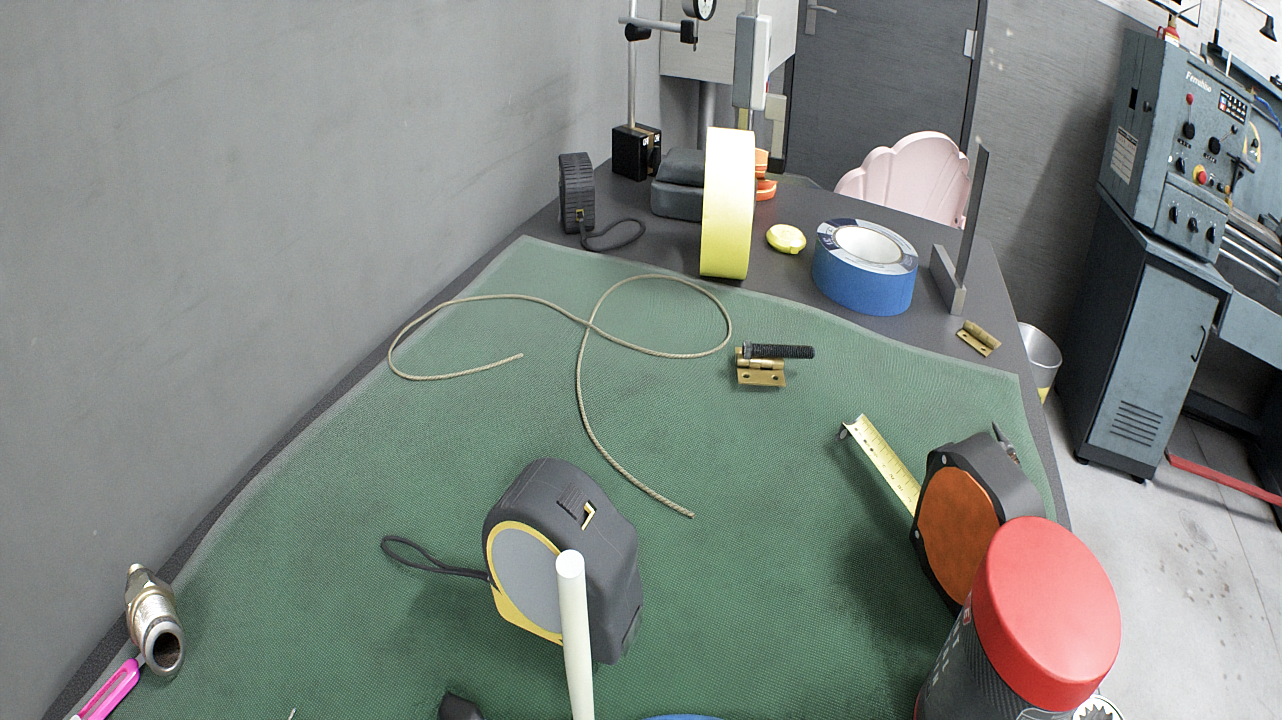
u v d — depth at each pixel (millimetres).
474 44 606
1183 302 1329
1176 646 1119
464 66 599
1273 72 1203
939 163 1302
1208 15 1327
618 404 432
